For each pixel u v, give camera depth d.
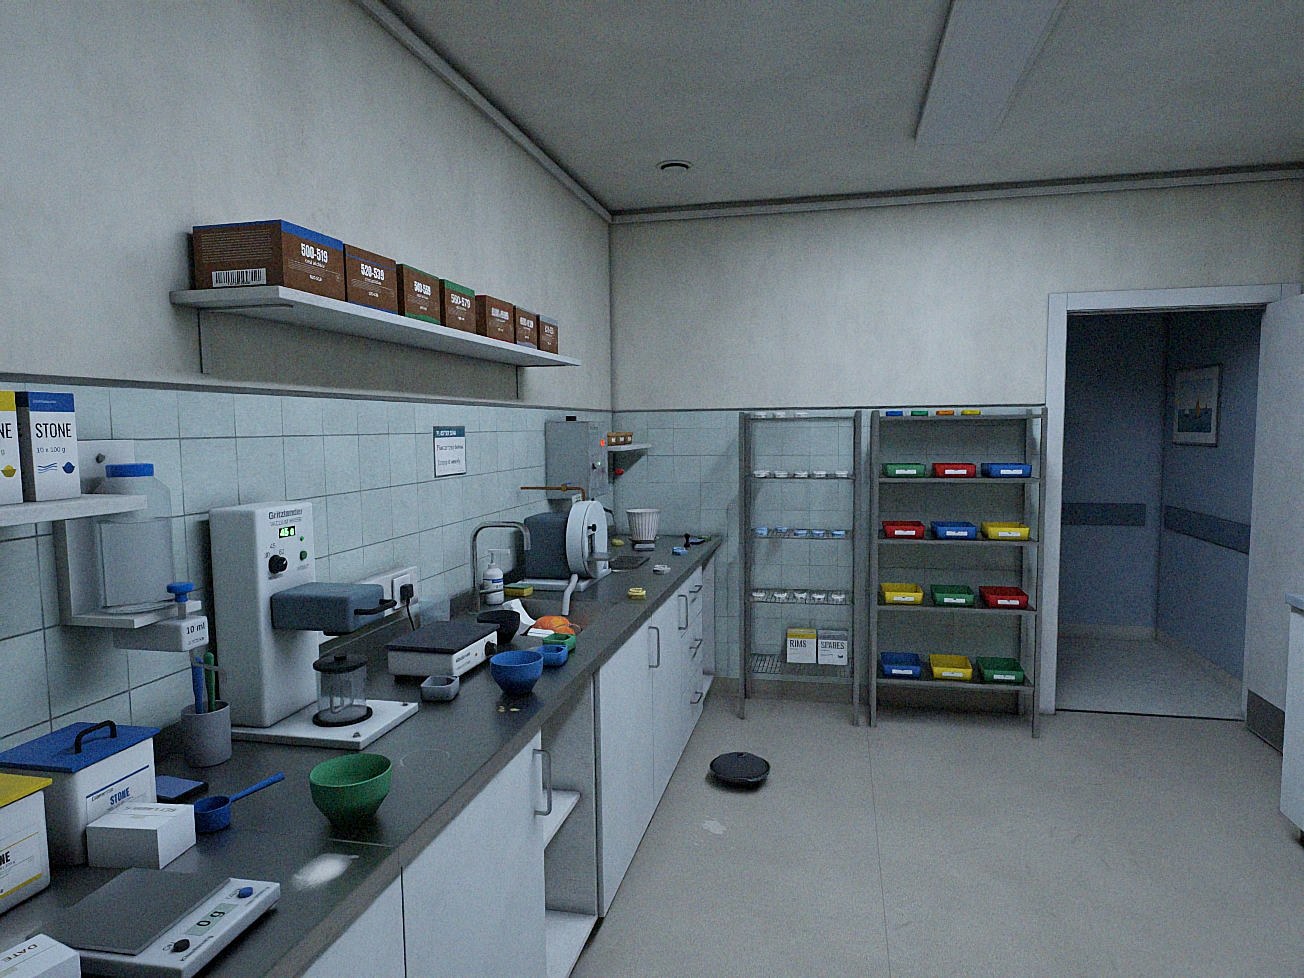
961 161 3.687
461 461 2.738
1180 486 5.203
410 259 2.412
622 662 2.516
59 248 1.326
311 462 1.961
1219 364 4.651
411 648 1.954
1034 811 3.162
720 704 4.414
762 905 2.563
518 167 3.216
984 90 2.798
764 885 2.674
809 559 4.408
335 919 1.045
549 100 2.948
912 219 4.151
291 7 1.882
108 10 1.412
